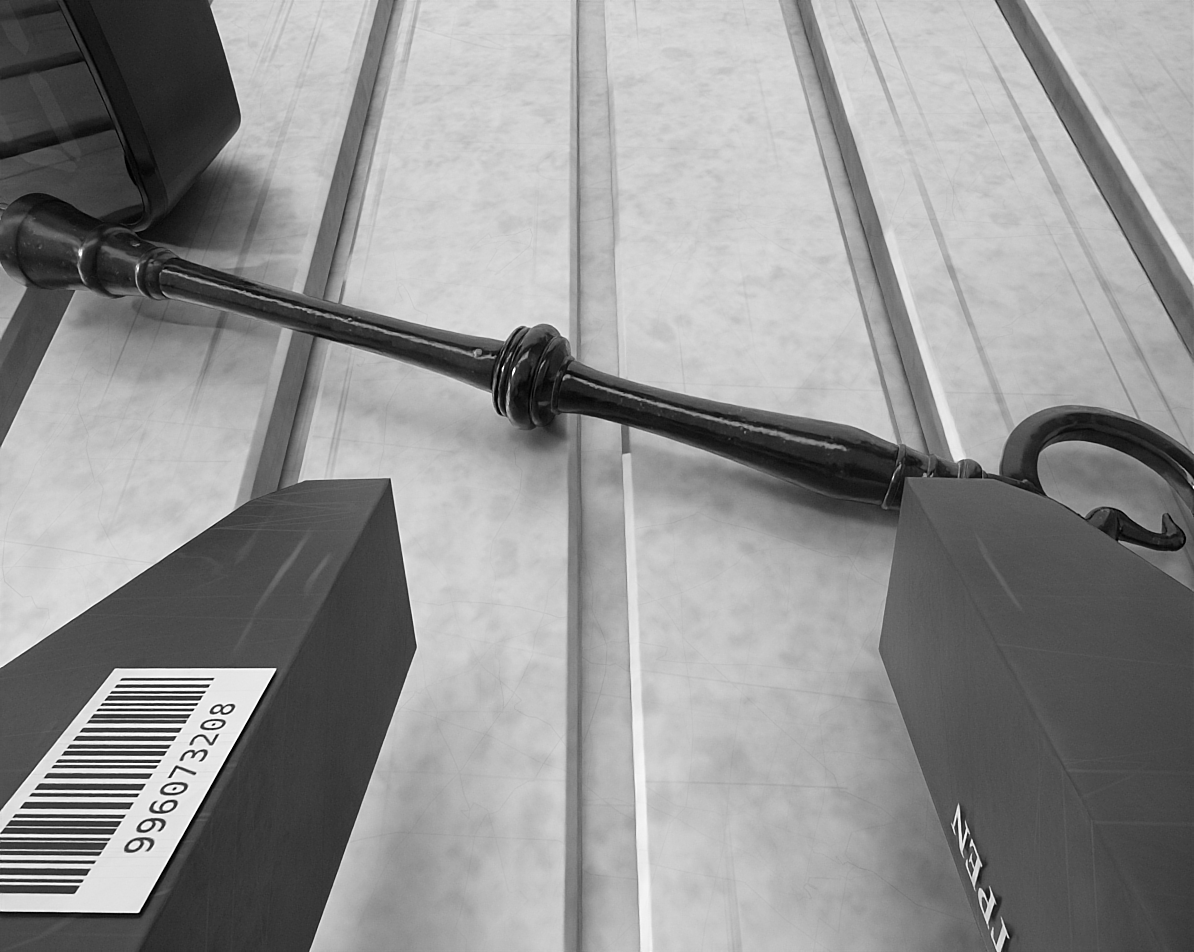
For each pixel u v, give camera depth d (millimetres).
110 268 163
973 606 80
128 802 61
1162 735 65
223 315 179
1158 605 79
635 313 174
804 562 140
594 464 168
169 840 58
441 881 116
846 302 173
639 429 149
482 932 112
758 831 117
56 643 78
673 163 202
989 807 76
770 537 143
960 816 83
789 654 132
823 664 130
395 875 116
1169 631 76
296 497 100
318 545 91
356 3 251
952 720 85
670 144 206
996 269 177
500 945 111
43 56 162
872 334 170
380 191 201
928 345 166
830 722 125
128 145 171
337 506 98
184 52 179
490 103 219
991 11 234
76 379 171
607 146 227
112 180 179
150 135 174
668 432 146
